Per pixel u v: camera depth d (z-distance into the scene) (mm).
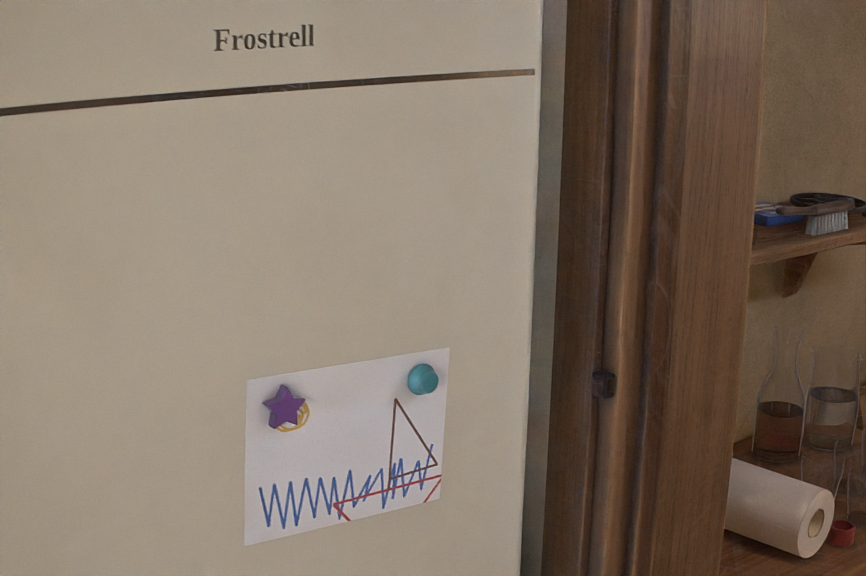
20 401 905
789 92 2456
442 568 1212
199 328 987
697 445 1368
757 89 1298
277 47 972
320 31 994
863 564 2047
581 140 1229
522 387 1223
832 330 2741
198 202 962
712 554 1437
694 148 1255
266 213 1002
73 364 926
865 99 2631
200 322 986
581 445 1296
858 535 2150
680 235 1270
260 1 954
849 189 2663
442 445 1175
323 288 1052
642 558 1333
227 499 1039
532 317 1348
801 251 2164
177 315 972
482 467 1214
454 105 1094
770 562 2058
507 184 1152
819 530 2076
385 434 1129
